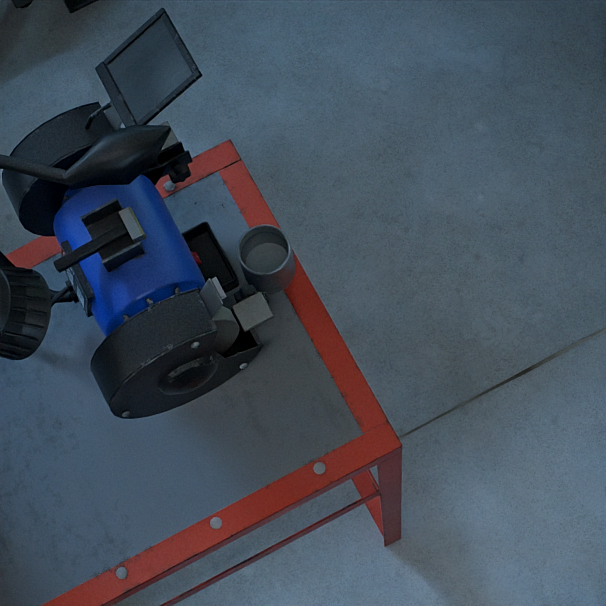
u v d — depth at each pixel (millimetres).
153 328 1241
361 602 2208
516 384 2291
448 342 2311
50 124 1294
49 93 2440
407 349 2309
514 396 2287
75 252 1281
